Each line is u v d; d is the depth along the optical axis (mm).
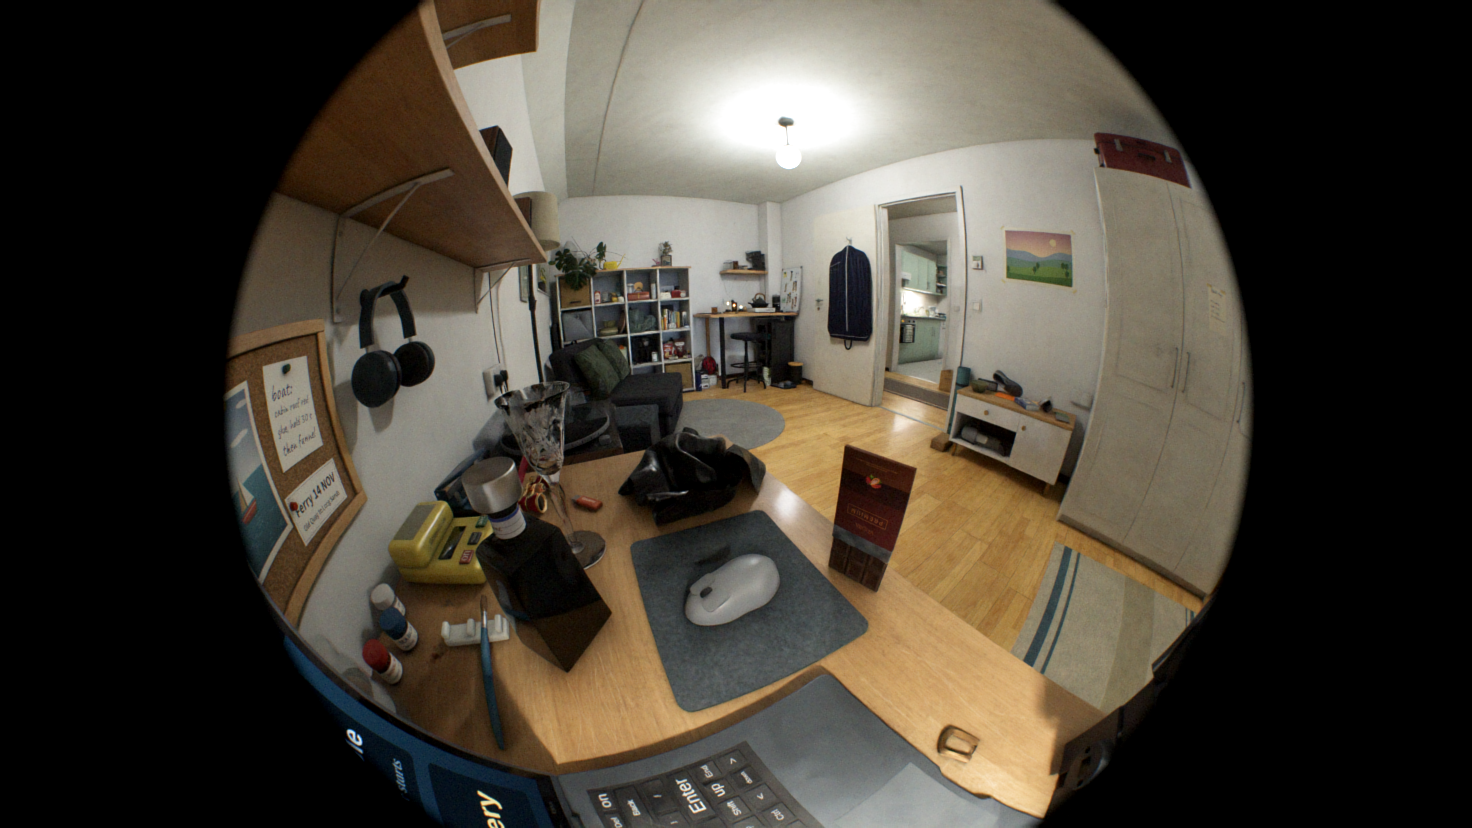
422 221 265
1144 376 561
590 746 113
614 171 2326
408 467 321
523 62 536
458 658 143
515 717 115
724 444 556
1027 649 531
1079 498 942
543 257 810
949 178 1707
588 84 989
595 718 138
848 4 453
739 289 4061
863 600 255
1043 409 1352
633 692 168
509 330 1160
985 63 506
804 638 220
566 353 2129
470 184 240
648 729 138
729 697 169
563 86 928
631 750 118
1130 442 658
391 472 268
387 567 192
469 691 117
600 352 2487
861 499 253
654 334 3598
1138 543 522
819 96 1288
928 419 2672
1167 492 394
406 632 123
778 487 464
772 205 3658
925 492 1588
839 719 136
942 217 3188
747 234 3876
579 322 2913
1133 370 622
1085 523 887
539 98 889
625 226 3157
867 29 598
